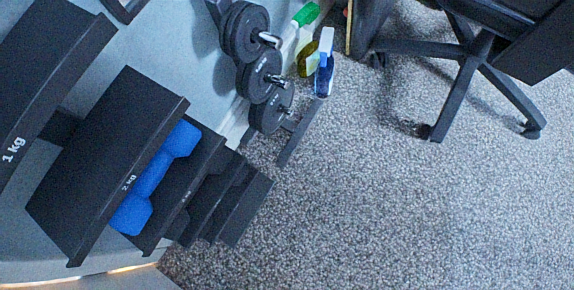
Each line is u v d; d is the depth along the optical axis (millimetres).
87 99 361
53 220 280
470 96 850
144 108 310
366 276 725
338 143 842
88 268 504
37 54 185
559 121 797
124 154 296
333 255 749
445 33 926
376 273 725
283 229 781
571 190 730
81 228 274
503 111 825
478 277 693
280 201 805
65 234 274
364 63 917
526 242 705
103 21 174
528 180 755
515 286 673
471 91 855
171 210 399
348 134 848
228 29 433
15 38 195
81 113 362
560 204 722
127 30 365
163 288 686
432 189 777
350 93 889
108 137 304
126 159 294
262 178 819
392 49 820
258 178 820
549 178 749
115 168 292
